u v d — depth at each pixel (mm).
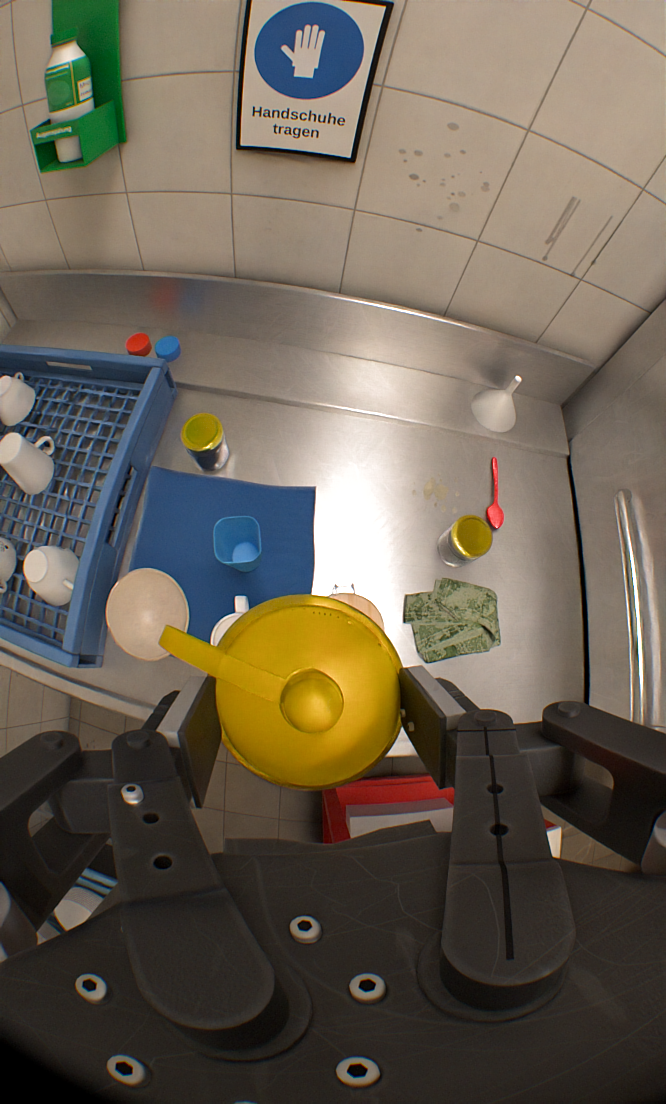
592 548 686
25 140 286
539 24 237
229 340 717
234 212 506
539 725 75
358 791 939
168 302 634
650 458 570
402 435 736
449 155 424
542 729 71
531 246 544
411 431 745
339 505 646
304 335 722
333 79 320
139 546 528
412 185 471
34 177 354
